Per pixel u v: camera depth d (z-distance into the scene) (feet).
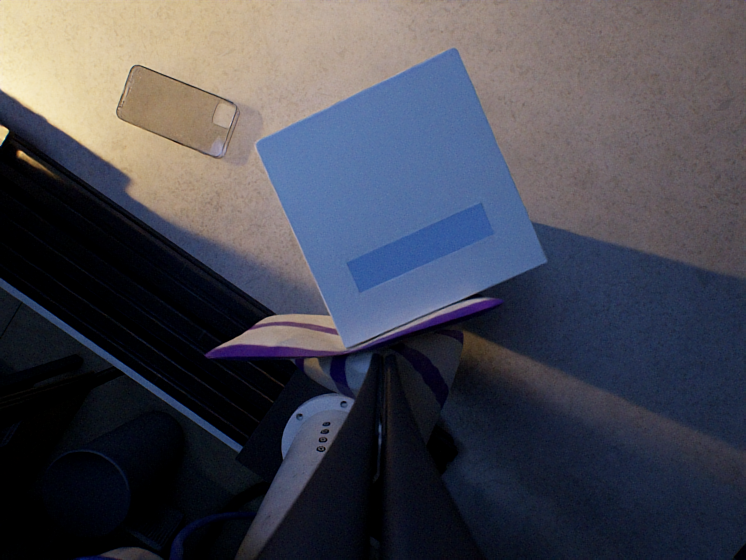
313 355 0.446
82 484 3.430
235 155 1.390
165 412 4.033
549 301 1.364
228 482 4.043
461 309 0.449
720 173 1.311
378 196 0.476
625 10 1.296
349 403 1.232
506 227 0.471
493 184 0.468
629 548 1.400
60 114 1.414
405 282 0.481
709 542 1.385
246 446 1.292
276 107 1.373
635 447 1.378
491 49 1.325
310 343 0.491
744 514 1.373
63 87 1.407
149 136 1.402
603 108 1.318
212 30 1.369
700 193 1.318
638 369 1.362
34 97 1.415
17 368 4.088
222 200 1.402
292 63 1.361
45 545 3.711
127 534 4.125
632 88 1.309
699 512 1.380
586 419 1.381
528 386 1.385
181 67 1.382
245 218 1.401
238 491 4.043
